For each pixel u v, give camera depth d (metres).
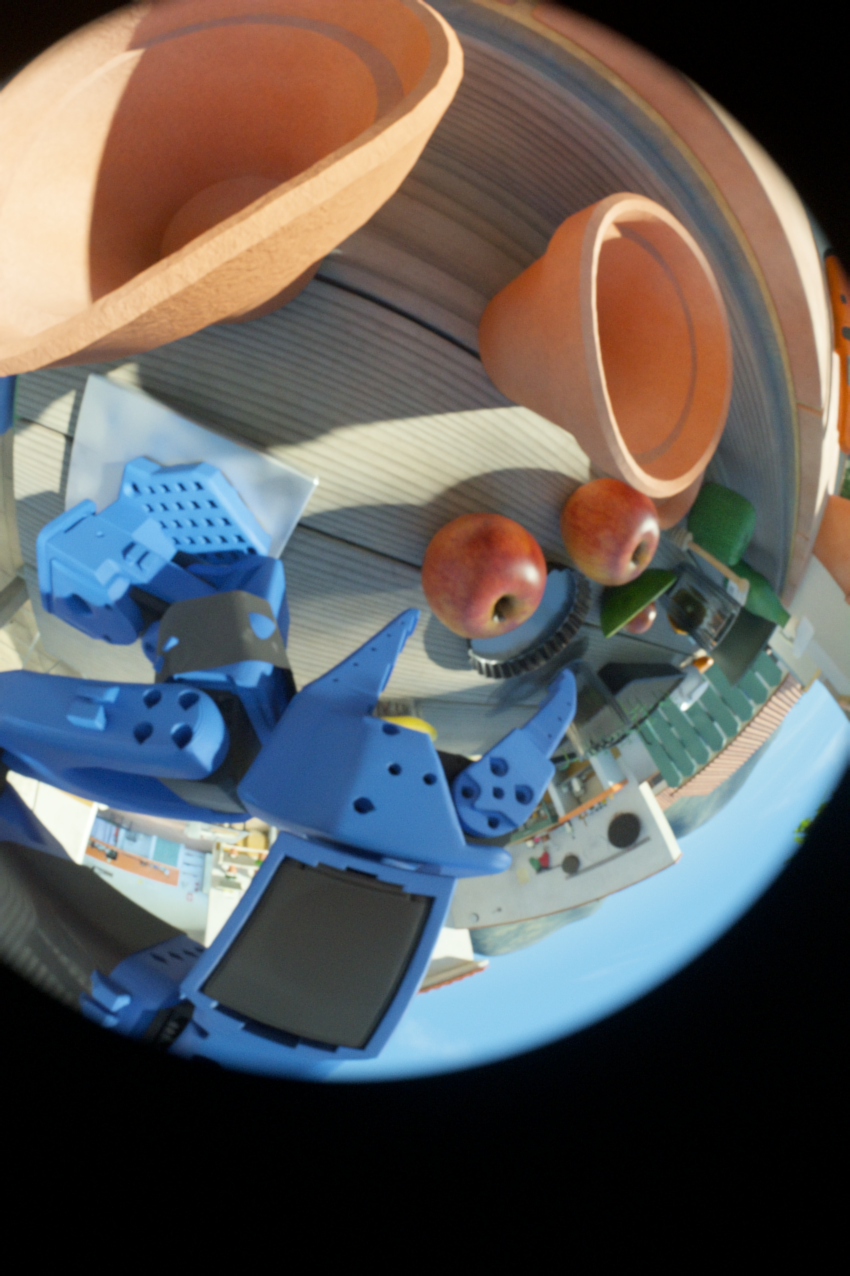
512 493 0.185
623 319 0.098
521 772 0.052
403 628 0.116
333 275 0.128
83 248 0.062
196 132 0.053
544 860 1.995
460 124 0.063
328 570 0.200
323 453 0.168
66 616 0.102
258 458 0.153
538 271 0.076
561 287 0.058
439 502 0.185
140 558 0.119
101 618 0.103
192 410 0.153
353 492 0.179
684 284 0.054
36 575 0.190
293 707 0.073
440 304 0.136
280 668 0.104
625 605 0.191
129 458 0.147
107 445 0.142
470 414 0.163
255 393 0.152
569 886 1.420
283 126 0.057
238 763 0.066
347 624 0.220
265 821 0.059
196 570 0.148
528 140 0.055
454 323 0.141
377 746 0.059
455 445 0.170
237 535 0.157
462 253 0.123
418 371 0.152
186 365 0.142
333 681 0.087
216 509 0.144
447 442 0.169
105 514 0.124
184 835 4.174
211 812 0.068
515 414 0.163
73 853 1.491
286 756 0.060
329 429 0.163
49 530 0.092
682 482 0.075
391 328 0.142
